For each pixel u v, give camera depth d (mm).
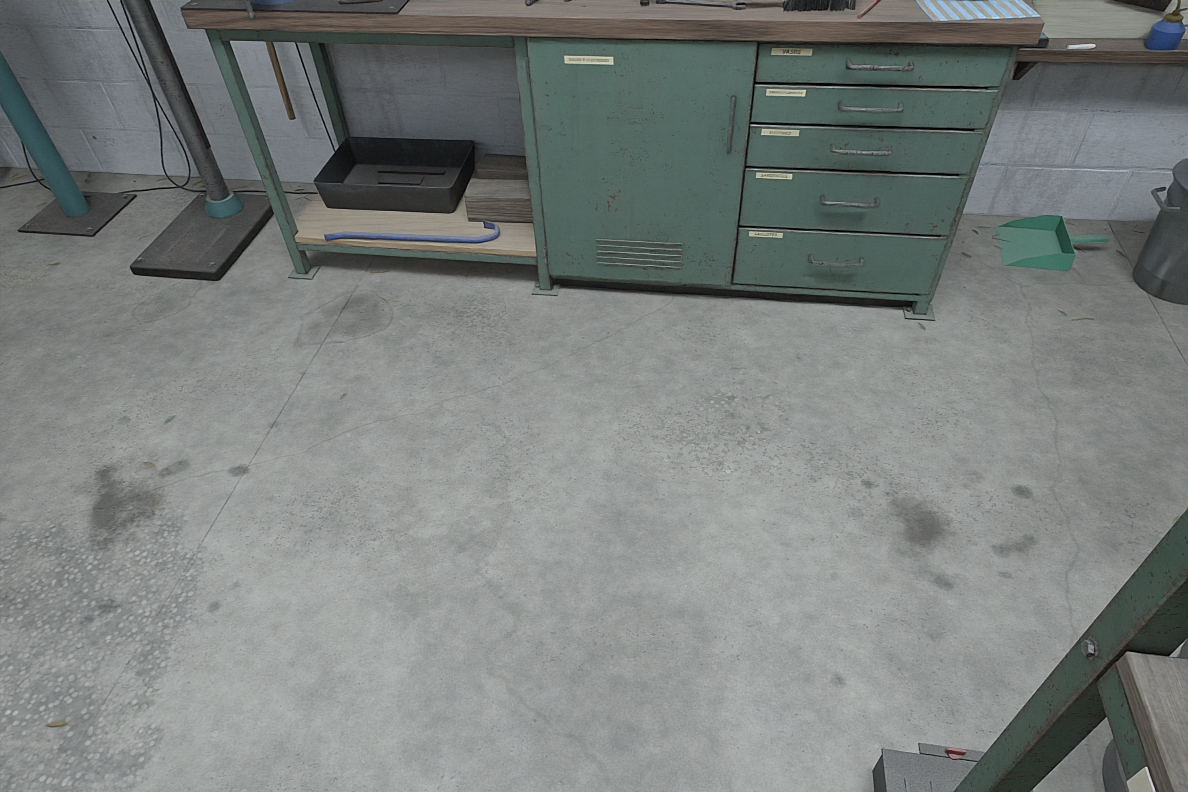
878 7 1935
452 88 2851
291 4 2108
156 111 2932
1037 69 2497
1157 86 2478
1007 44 1892
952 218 2227
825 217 2287
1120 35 2363
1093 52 2289
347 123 3019
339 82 2906
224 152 3203
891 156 2127
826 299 2543
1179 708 606
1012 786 862
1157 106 2520
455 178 2685
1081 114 2572
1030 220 2769
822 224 2305
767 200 2278
